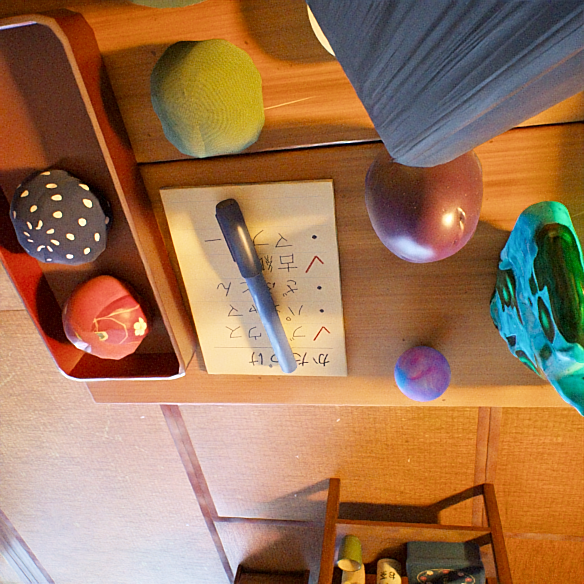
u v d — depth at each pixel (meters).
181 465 1.622
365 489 1.550
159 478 1.679
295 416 1.421
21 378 1.507
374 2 0.072
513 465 1.397
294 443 1.483
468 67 0.061
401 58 0.073
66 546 2.023
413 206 0.202
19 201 0.289
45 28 0.268
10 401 1.574
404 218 0.205
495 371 0.351
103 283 0.331
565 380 0.225
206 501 1.707
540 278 0.233
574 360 0.217
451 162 0.209
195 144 0.255
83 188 0.296
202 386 0.403
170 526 1.828
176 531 1.840
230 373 0.385
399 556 1.453
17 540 2.054
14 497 1.879
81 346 0.338
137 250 0.336
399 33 0.070
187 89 0.239
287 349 0.351
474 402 0.370
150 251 0.313
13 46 0.275
